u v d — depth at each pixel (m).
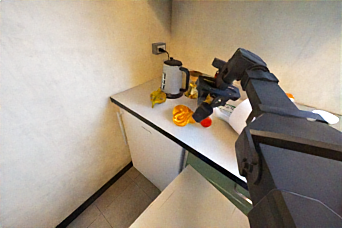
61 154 0.787
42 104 0.624
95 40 0.678
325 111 0.754
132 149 1.174
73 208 1.043
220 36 0.878
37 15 0.517
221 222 0.430
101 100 0.832
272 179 0.086
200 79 0.398
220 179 0.647
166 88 0.866
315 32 0.656
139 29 0.842
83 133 0.833
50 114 0.662
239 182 0.517
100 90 0.801
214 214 0.443
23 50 0.523
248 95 0.213
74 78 0.674
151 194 1.257
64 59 0.616
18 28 0.498
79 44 0.636
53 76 0.612
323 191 0.084
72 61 0.640
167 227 0.409
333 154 0.118
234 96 0.416
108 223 1.089
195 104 0.868
